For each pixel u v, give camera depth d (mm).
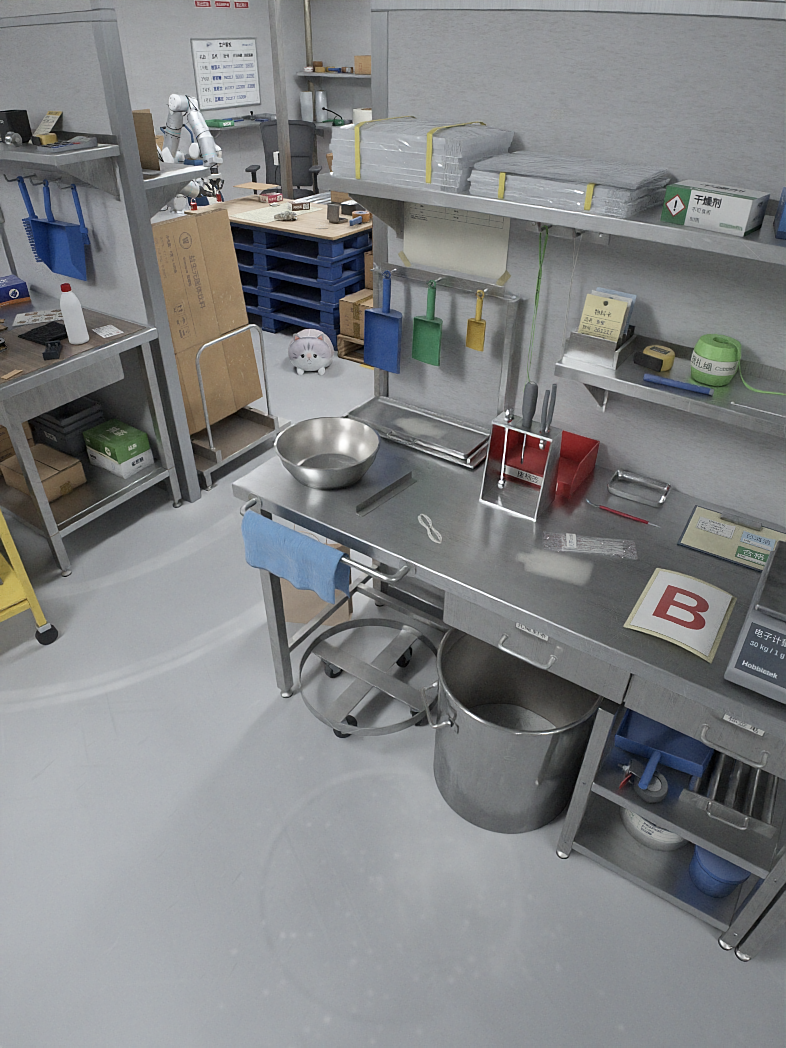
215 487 3095
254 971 1504
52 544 2485
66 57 2089
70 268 2530
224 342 3154
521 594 1360
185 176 2405
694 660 1221
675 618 1290
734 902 1539
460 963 1526
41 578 2576
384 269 1776
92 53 2020
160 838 1757
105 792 1860
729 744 1236
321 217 4326
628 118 1323
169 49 5676
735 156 1253
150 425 2868
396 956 1537
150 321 2515
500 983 1492
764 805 1435
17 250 2794
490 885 1674
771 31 1124
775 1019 1421
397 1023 1425
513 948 1553
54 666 2224
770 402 1332
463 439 1827
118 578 2584
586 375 1439
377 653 2300
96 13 1931
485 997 1468
